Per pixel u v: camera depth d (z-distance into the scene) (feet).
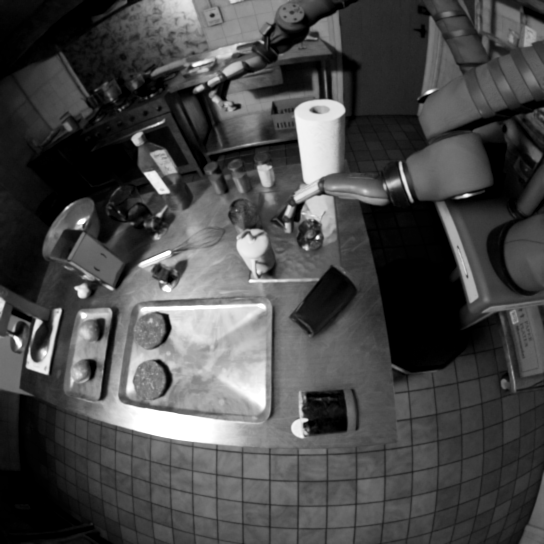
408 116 7.073
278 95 6.860
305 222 1.860
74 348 1.965
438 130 0.724
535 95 0.299
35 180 6.390
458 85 0.545
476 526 2.011
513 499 1.961
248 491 3.464
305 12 0.967
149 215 2.248
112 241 2.518
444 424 3.320
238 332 1.763
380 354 1.511
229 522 3.204
